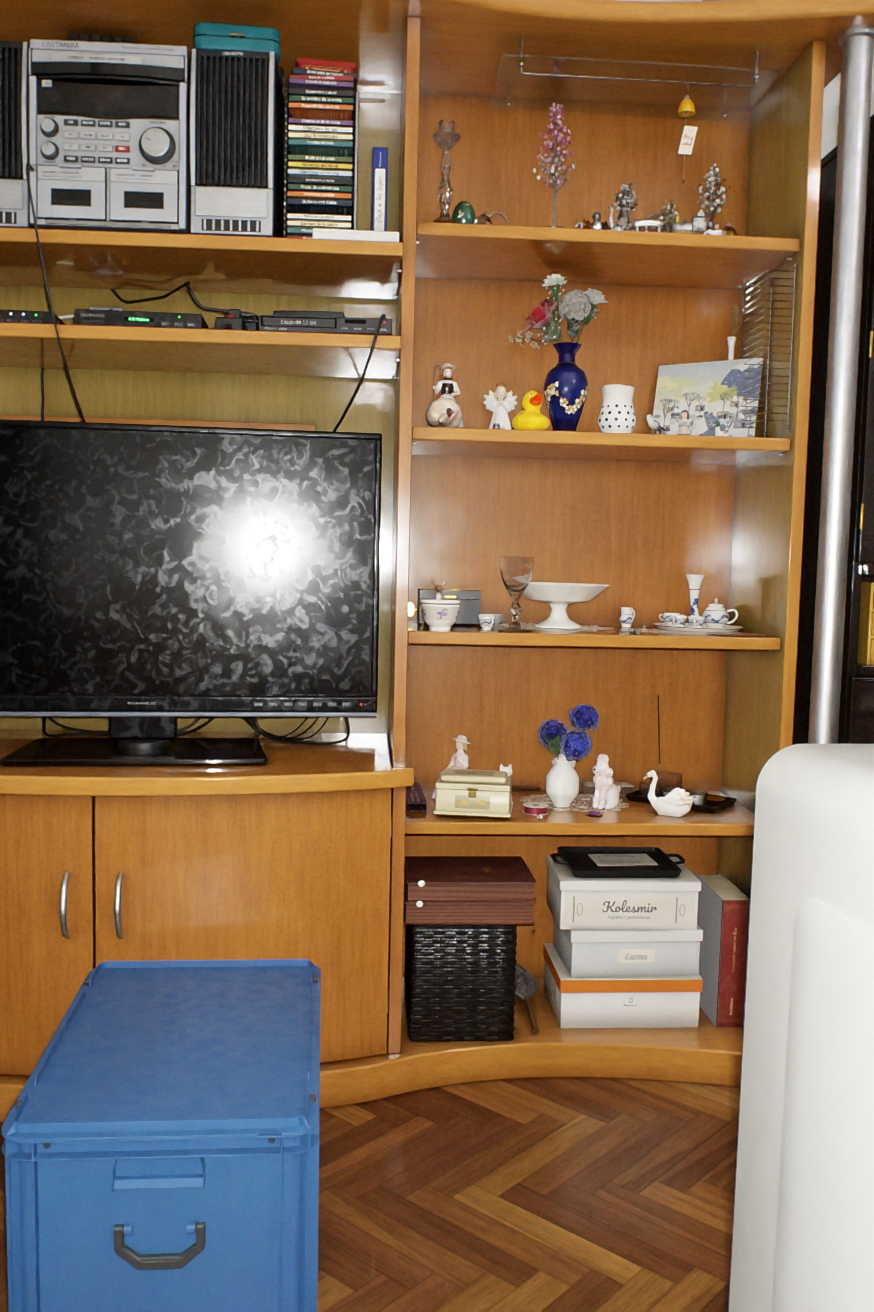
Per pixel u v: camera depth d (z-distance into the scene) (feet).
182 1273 4.669
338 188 6.896
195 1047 5.385
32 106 6.535
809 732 7.216
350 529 7.226
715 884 8.014
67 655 7.031
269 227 6.720
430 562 8.219
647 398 8.211
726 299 8.182
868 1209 2.717
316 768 6.885
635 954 7.640
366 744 7.806
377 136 7.917
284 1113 4.767
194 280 7.501
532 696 8.360
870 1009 2.724
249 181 6.746
